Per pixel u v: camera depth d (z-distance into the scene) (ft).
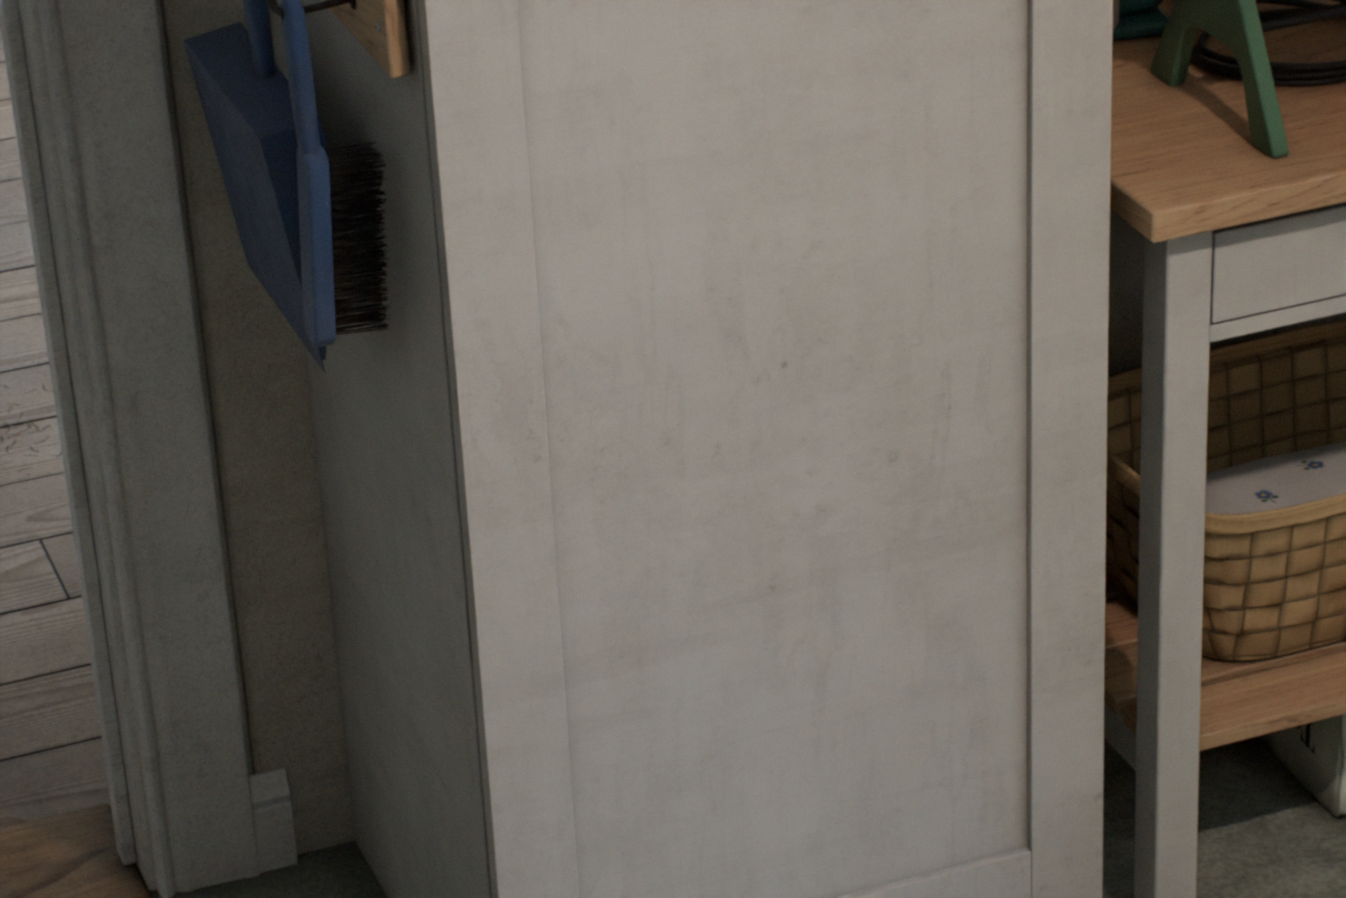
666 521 9.485
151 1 9.908
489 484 9.206
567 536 9.391
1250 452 11.574
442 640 9.728
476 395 9.081
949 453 9.731
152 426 10.469
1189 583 10.193
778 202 9.200
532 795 9.666
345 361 10.122
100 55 9.935
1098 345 9.729
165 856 11.097
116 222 10.161
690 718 9.785
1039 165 9.415
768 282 9.290
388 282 9.461
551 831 9.739
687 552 9.552
